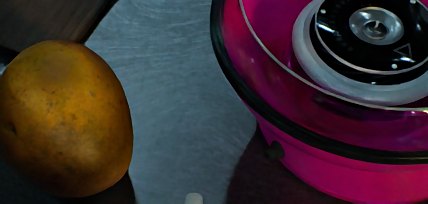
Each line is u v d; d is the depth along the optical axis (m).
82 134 0.839
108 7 1.068
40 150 0.837
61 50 0.869
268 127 0.830
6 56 1.013
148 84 1.003
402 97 0.850
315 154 0.816
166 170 0.936
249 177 0.938
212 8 0.874
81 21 1.031
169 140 0.959
